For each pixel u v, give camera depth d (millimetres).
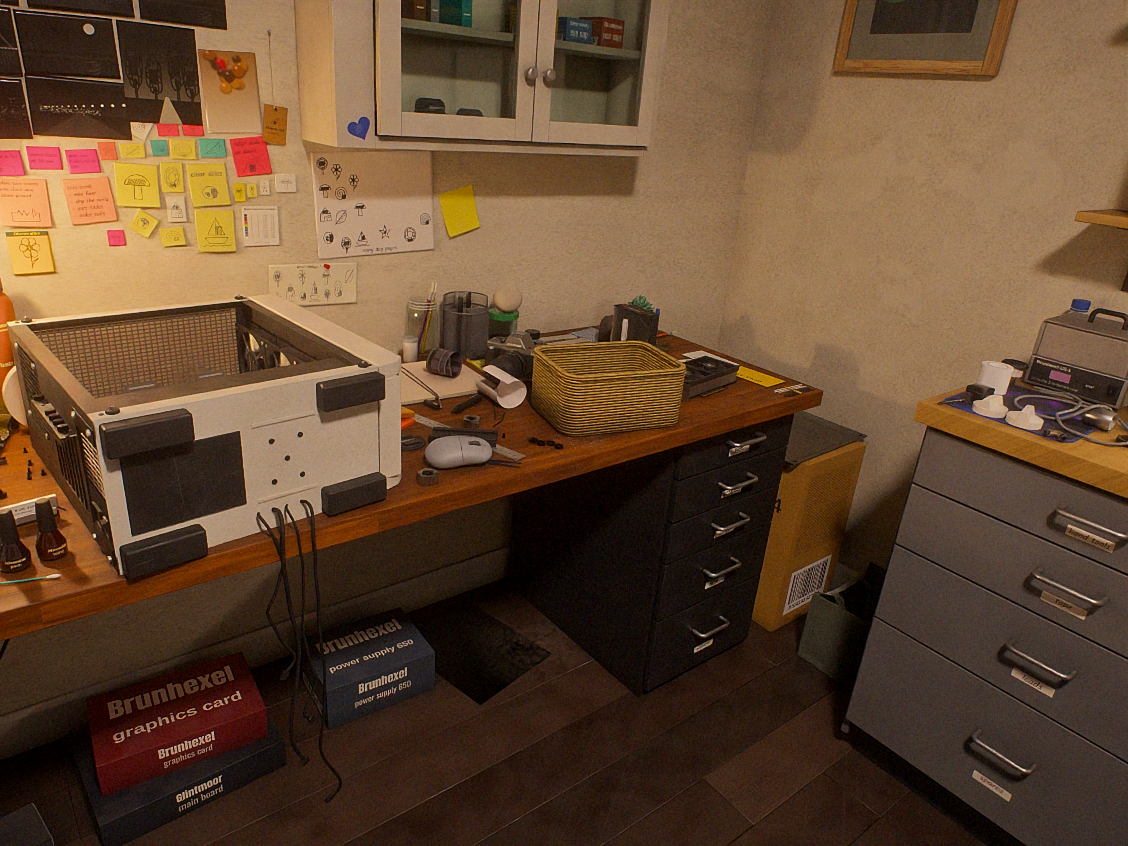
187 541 955
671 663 1881
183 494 954
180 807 1471
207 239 1471
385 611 2058
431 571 2124
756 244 2362
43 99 1248
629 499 1759
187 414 903
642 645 1820
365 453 1127
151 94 1335
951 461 1409
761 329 2406
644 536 1741
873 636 1609
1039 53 1685
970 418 1361
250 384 993
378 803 1540
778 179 2259
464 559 2190
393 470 1178
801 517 2023
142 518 929
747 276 2411
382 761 1637
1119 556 1223
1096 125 1627
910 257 1993
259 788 1552
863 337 2138
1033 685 1367
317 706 1753
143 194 1380
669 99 2060
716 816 1573
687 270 2340
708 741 1759
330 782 1578
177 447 929
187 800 1476
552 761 1671
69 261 1349
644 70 1731
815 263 2214
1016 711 1400
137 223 1392
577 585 1987
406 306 1791
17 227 1287
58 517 1041
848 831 1564
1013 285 1812
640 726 1785
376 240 1685
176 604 1698
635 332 1745
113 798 1425
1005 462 1334
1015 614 1369
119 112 1316
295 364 1106
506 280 1940
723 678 1959
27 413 1192
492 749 1690
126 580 932
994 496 1360
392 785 1582
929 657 1516
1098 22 1592
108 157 1328
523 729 1750
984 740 1458
